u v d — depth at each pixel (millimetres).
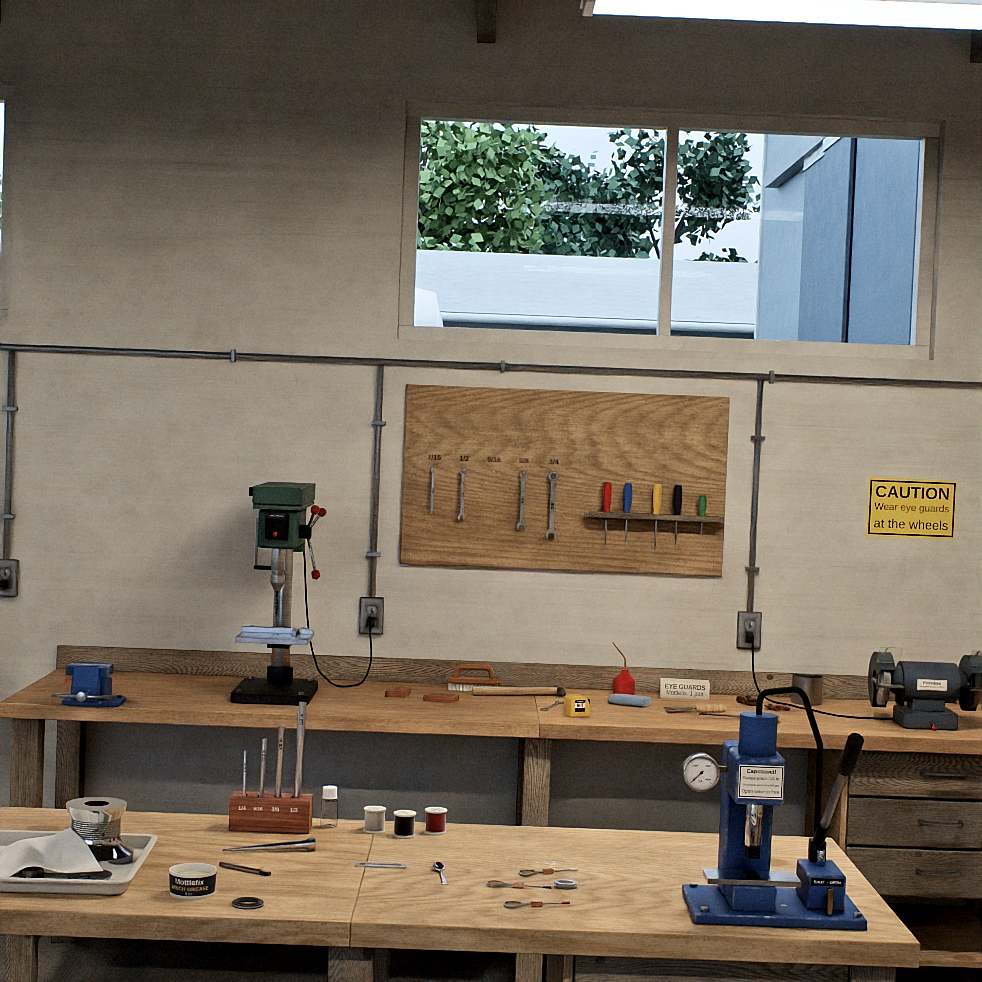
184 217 5660
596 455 5680
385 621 5719
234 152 5653
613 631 5724
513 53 5645
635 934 2974
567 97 5652
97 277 5667
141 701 5132
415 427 5673
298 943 2971
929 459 5707
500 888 3221
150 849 3295
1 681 5720
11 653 5716
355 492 5701
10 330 5672
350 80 5645
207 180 5656
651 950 2975
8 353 5675
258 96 5646
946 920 5539
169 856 3359
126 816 3675
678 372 5669
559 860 3446
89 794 5737
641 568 5696
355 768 5738
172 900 3057
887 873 5104
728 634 5727
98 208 5658
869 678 5316
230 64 5641
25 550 5702
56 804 5623
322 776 5739
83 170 5652
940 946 5251
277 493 5183
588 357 5687
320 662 5699
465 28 5640
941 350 5693
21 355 5676
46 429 5686
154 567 5707
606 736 5030
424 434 5674
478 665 5598
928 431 5703
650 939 2974
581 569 5695
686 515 5648
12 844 3272
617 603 5721
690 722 5141
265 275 5670
